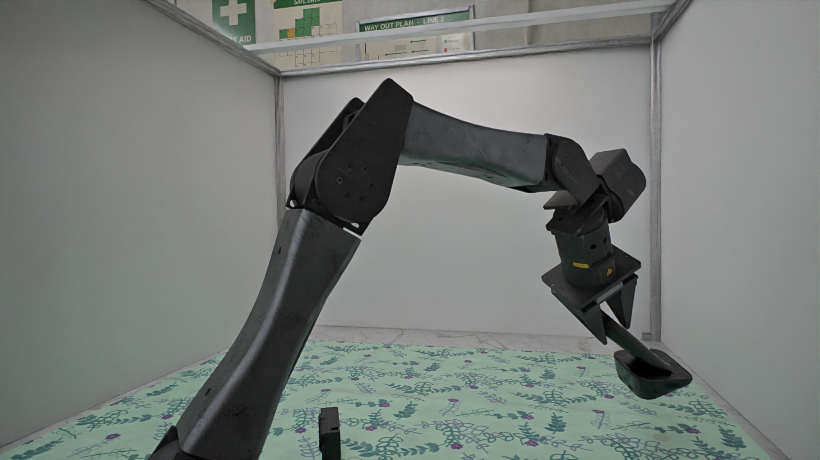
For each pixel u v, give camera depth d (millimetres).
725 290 809
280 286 361
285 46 1241
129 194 903
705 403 800
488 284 1317
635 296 1229
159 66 979
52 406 753
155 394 878
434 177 1344
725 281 809
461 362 1047
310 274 369
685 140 1005
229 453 341
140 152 930
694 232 955
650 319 1218
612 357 1069
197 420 338
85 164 813
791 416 611
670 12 1047
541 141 490
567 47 1230
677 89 1055
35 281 729
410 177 1360
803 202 581
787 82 615
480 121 1308
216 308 1155
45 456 649
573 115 1250
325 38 1213
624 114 1221
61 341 769
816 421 558
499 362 1043
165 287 992
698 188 932
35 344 728
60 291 768
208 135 1130
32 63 726
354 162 379
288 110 1443
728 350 799
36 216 731
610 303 649
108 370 855
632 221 1225
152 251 958
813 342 563
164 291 989
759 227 691
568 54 1248
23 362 710
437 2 1735
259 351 351
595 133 1239
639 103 1212
